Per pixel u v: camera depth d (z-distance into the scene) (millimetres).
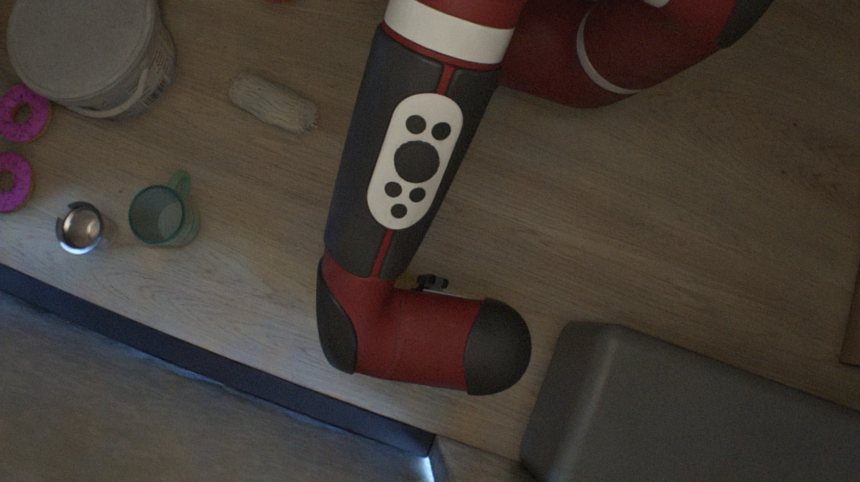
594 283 1109
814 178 1158
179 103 1079
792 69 1172
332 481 785
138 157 1067
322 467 830
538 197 1113
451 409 1075
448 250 1095
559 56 731
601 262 1113
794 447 870
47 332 934
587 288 1108
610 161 1128
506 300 1096
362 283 521
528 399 1086
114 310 1045
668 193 1132
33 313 1015
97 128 1065
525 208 1110
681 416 860
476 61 429
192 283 1059
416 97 434
